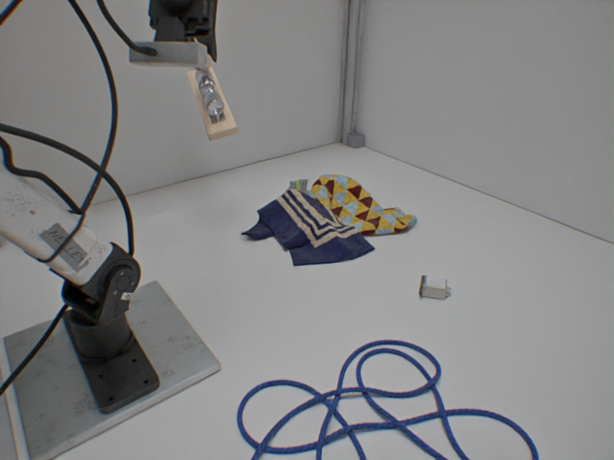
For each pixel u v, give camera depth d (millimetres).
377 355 574
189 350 562
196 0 520
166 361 545
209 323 625
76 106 850
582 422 487
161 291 667
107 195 960
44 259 433
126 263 506
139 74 898
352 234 808
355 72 1212
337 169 1135
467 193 1014
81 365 528
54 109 829
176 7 514
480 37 913
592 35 752
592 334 610
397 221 845
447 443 465
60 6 769
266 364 559
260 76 1074
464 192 1018
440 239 833
